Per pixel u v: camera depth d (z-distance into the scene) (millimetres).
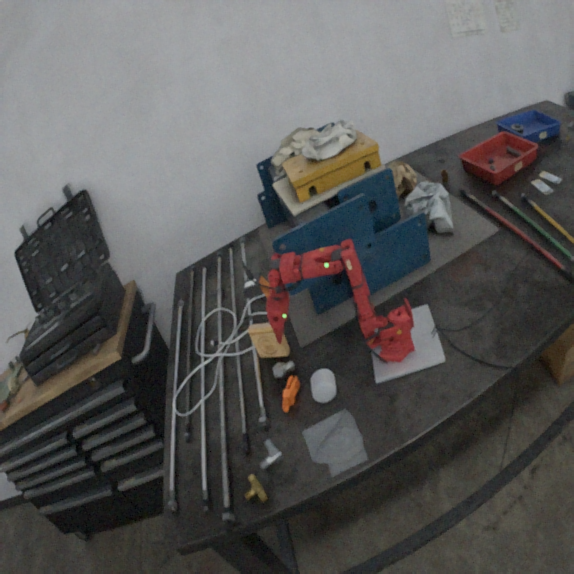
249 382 978
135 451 1436
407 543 1158
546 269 808
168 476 839
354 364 884
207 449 863
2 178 1260
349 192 945
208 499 744
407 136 1659
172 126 1420
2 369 1666
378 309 985
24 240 1373
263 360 1018
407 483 1497
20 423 1272
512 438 1384
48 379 1299
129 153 1419
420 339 837
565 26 1451
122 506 1618
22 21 973
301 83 1460
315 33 1370
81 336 1262
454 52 1496
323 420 791
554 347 1412
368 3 1337
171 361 1178
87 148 1353
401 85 1540
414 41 1448
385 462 710
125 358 1293
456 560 1142
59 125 1266
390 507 1450
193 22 1244
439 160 1471
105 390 1285
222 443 834
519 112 1590
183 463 855
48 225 1393
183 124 1428
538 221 949
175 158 1482
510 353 704
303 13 1320
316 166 994
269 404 897
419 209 1086
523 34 1475
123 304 1471
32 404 1233
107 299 1329
